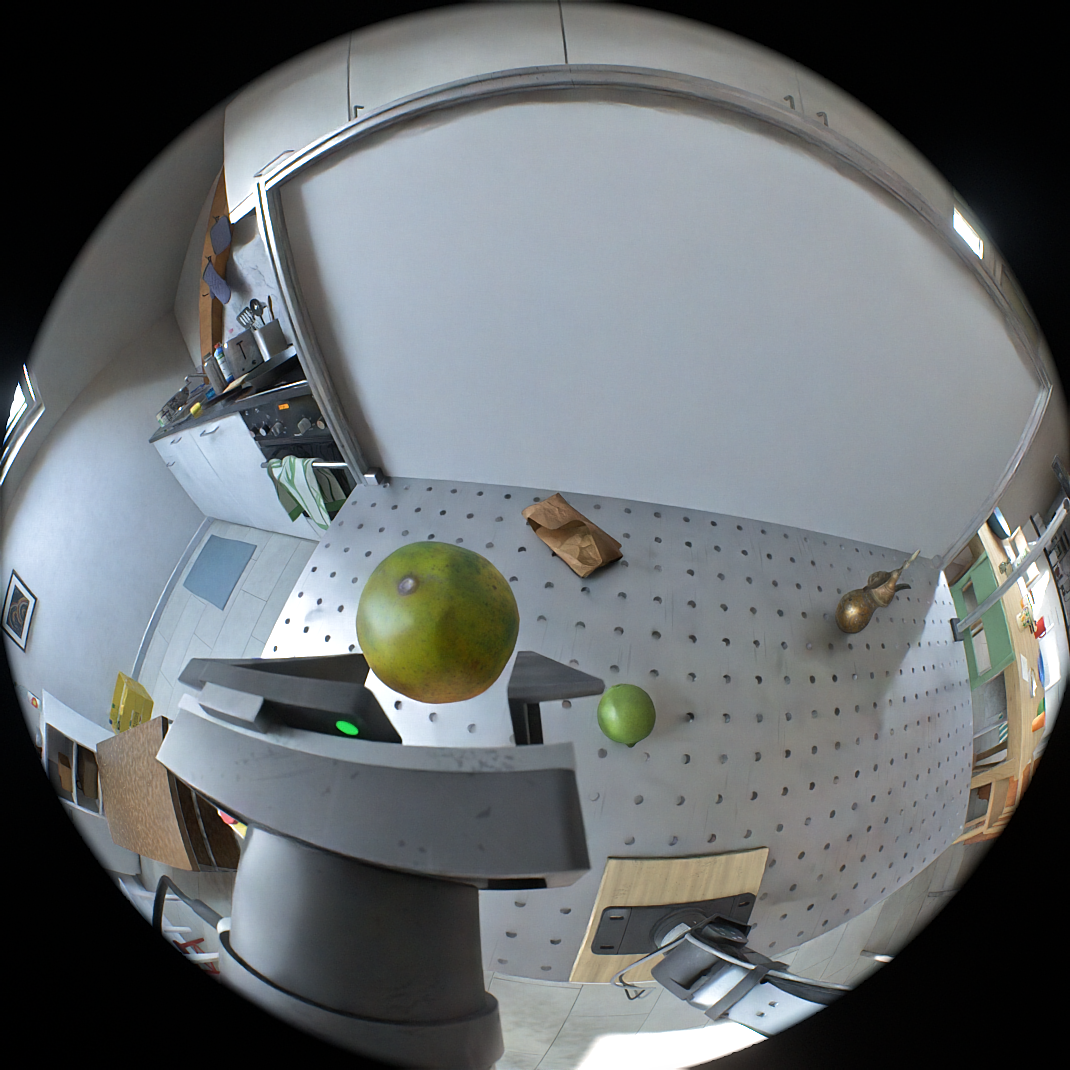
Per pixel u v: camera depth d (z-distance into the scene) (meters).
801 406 0.335
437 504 0.574
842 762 0.253
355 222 0.236
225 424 0.828
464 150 0.166
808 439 0.369
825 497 0.433
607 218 0.228
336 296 0.329
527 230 0.254
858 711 0.292
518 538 0.519
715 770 0.296
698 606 0.432
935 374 0.175
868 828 0.166
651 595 0.448
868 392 0.269
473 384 0.438
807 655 0.364
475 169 0.189
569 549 0.477
